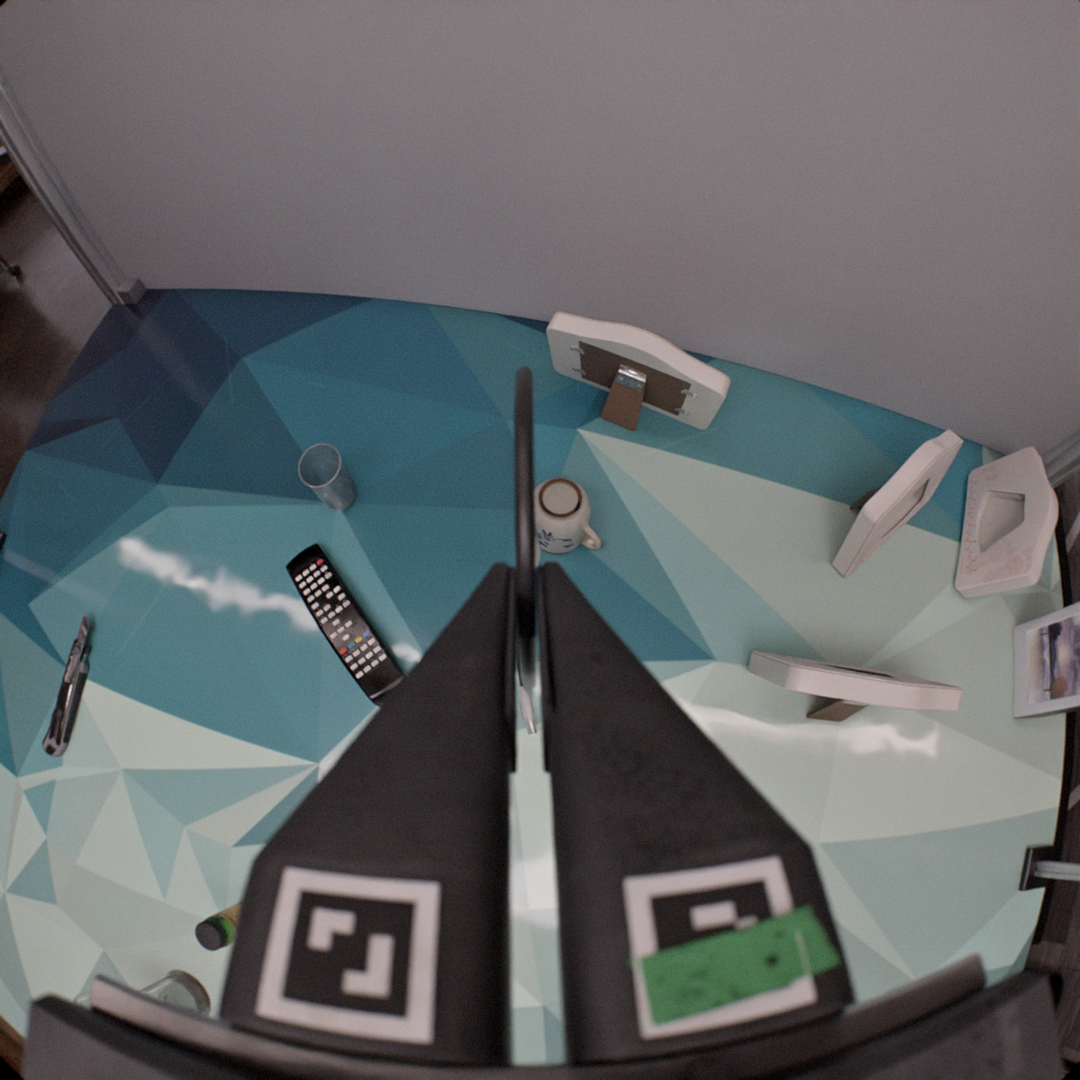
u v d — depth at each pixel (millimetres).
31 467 612
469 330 689
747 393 659
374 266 653
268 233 612
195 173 509
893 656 532
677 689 521
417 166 493
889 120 313
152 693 501
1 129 337
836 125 340
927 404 621
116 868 416
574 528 522
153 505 589
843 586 563
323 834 54
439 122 437
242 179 522
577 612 94
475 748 68
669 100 372
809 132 358
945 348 523
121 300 727
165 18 289
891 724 502
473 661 82
